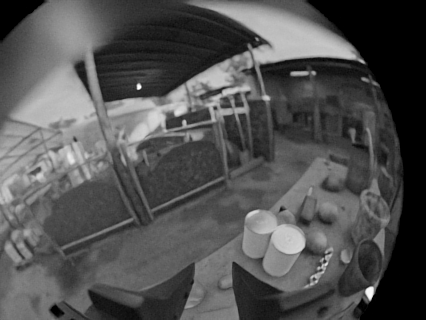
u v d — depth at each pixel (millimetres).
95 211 1318
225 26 965
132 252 1204
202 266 328
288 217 303
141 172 1547
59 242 1201
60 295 720
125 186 1308
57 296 699
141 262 1082
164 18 865
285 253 184
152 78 3252
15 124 1856
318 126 2263
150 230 1446
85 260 1168
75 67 1512
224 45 1565
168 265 1009
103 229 1411
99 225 1382
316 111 2106
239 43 1402
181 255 1075
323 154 1839
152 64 2366
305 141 2770
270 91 4017
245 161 2128
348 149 1607
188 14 767
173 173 1557
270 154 2124
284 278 211
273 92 4110
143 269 1010
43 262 1122
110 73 2345
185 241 1206
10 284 561
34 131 3106
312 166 574
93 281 918
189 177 1665
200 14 771
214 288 261
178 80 3668
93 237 1389
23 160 4794
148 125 6742
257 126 2095
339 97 1892
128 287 859
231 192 1705
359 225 125
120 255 1188
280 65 2261
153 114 6635
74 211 1213
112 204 1379
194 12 738
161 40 1443
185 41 1518
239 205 1439
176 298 63
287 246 196
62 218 1160
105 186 1285
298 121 4307
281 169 1850
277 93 4238
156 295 56
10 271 798
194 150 1574
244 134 2473
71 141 5350
